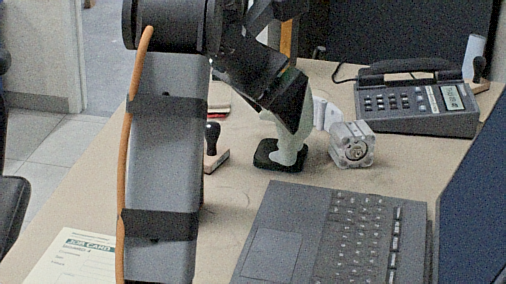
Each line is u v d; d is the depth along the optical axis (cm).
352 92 130.9
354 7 182.4
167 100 59.2
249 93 95.3
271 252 87.8
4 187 147.3
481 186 79.9
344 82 129.6
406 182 104.8
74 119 274.9
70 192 100.2
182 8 58.6
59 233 91.7
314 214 95.1
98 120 274.6
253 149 112.1
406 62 126.1
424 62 125.2
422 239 90.6
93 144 112.1
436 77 126.7
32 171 241.4
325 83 134.0
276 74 94.9
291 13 94.4
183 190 59.8
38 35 265.1
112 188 101.4
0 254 129.6
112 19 372.8
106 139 113.6
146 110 59.0
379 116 116.9
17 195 146.7
